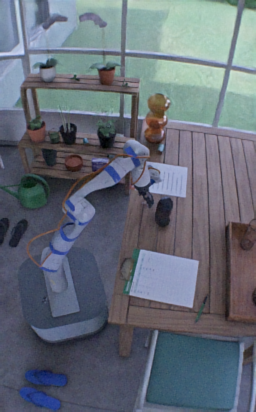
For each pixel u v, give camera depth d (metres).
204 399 1.186
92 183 1.163
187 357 1.316
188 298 1.211
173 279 1.264
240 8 1.681
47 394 1.566
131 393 1.600
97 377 1.655
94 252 2.195
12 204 2.440
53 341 1.726
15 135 2.822
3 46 2.875
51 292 1.664
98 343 1.790
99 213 2.413
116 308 1.183
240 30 1.823
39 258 1.806
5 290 1.975
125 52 2.074
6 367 1.647
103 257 2.172
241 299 1.204
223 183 1.622
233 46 1.907
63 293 1.664
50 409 1.509
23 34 2.011
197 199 1.545
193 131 1.896
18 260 2.126
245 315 1.113
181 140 1.832
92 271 1.768
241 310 1.174
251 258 1.328
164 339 1.371
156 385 1.233
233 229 1.426
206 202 1.534
